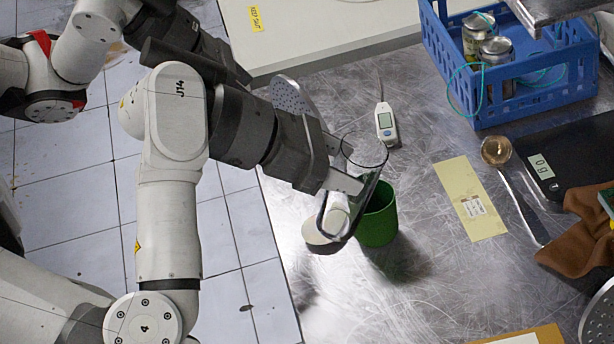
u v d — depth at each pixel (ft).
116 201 9.317
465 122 5.177
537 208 4.613
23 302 2.914
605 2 3.894
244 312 8.025
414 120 5.248
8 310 2.897
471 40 5.144
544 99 5.053
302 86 5.625
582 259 4.305
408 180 4.885
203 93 3.179
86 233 9.024
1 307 2.892
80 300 2.992
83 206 9.324
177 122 3.107
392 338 4.132
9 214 3.743
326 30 6.046
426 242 4.538
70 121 10.417
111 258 8.726
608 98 5.171
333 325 4.229
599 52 5.224
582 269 4.252
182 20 4.072
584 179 4.638
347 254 4.546
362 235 4.449
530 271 4.317
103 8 3.809
